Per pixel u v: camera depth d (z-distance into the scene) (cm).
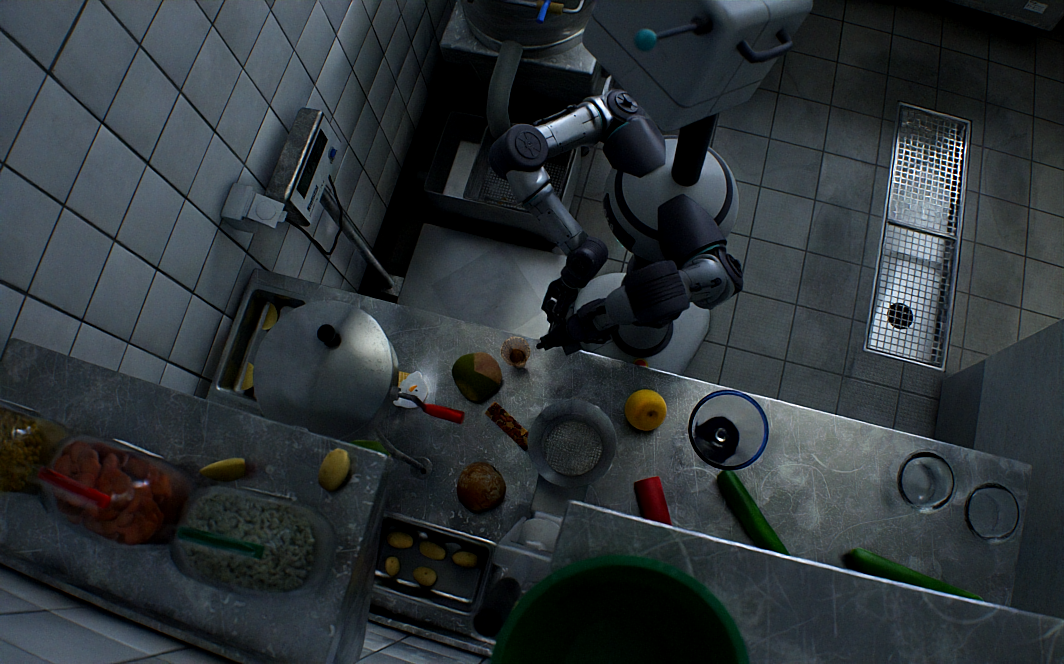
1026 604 162.4
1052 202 264.6
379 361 135.8
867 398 251.4
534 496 139.0
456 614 150.7
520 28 213.9
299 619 95.0
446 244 265.7
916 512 155.7
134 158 130.8
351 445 100.3
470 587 157.8
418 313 174.0
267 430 101.5
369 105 225.5
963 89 278.5
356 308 138.9
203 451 101.3
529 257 262.5
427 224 268.1
